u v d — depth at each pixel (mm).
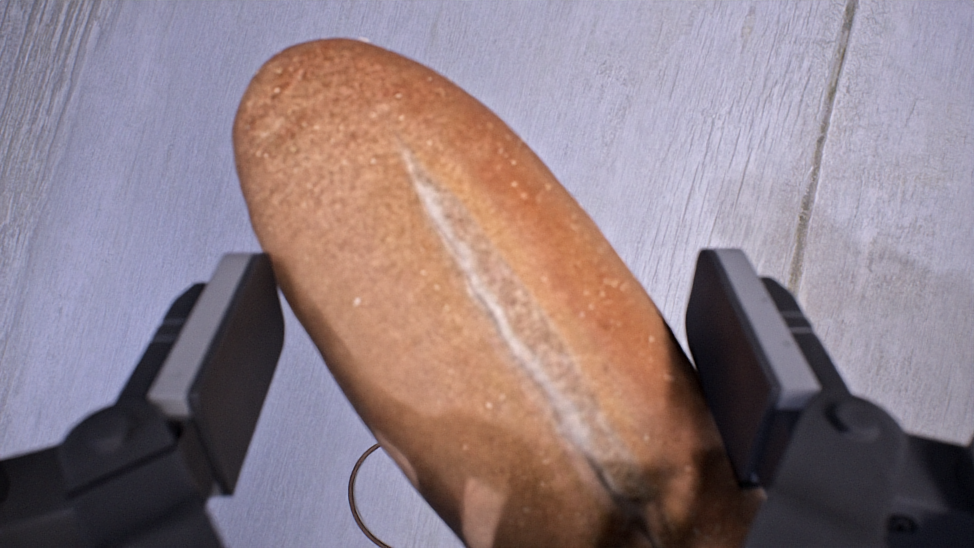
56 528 83
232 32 458
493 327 113
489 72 453
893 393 440
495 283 113
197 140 455
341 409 446
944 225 443
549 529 110
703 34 451
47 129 458
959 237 443
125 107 457
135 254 453
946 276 442
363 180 117
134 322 451
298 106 123
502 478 110
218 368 100
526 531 111
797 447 84
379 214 116
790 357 99
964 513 82
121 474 81
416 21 455
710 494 112
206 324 104
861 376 441
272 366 125
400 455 119
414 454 116
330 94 123
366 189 117
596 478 111
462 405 111
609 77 451
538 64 453
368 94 122
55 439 449
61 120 458
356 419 446
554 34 453
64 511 82
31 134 458
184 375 95
